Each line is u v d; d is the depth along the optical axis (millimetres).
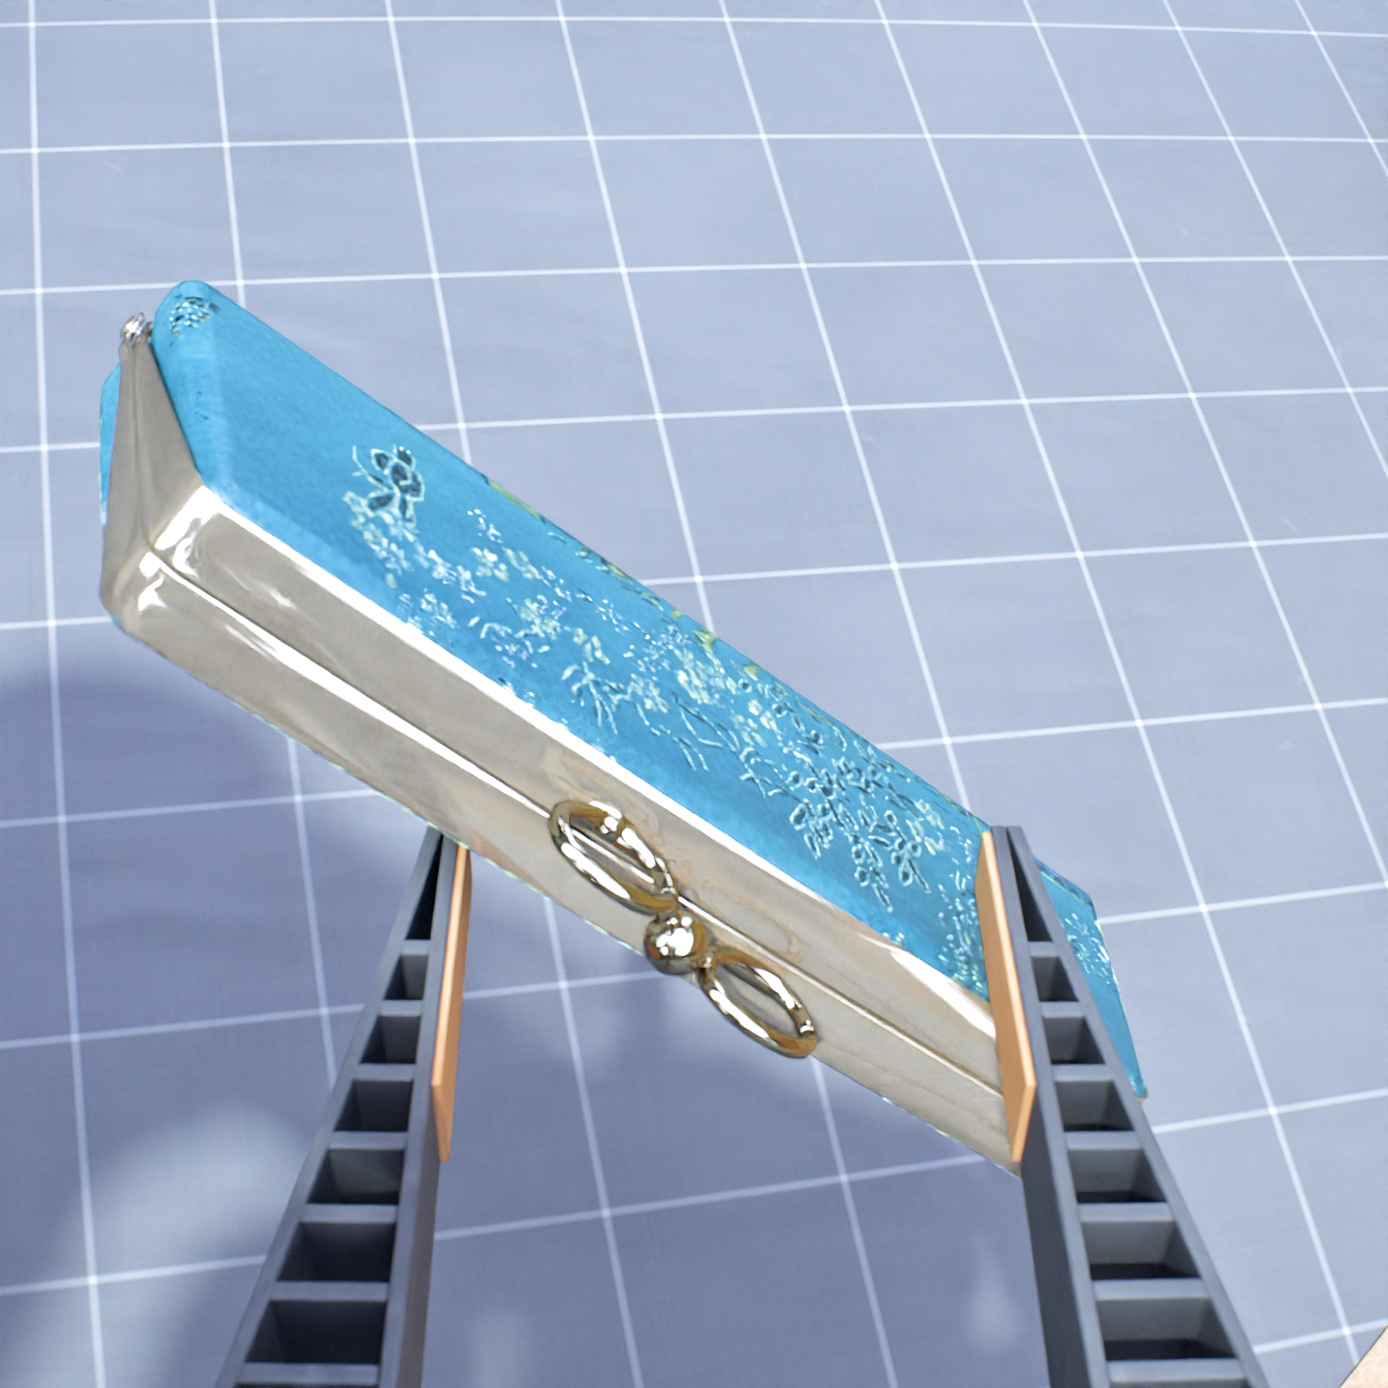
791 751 278
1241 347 577
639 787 241
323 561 225
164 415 238
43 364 497
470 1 595
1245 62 648
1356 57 661
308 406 254
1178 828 486
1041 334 564
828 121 595
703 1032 436
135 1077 408
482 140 565
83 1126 400
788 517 514
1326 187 622
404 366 517
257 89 560
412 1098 223
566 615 259
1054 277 577
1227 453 554
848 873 259
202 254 525
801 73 604
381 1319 204
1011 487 533
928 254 573
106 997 415
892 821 284
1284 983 469
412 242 540
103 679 454
